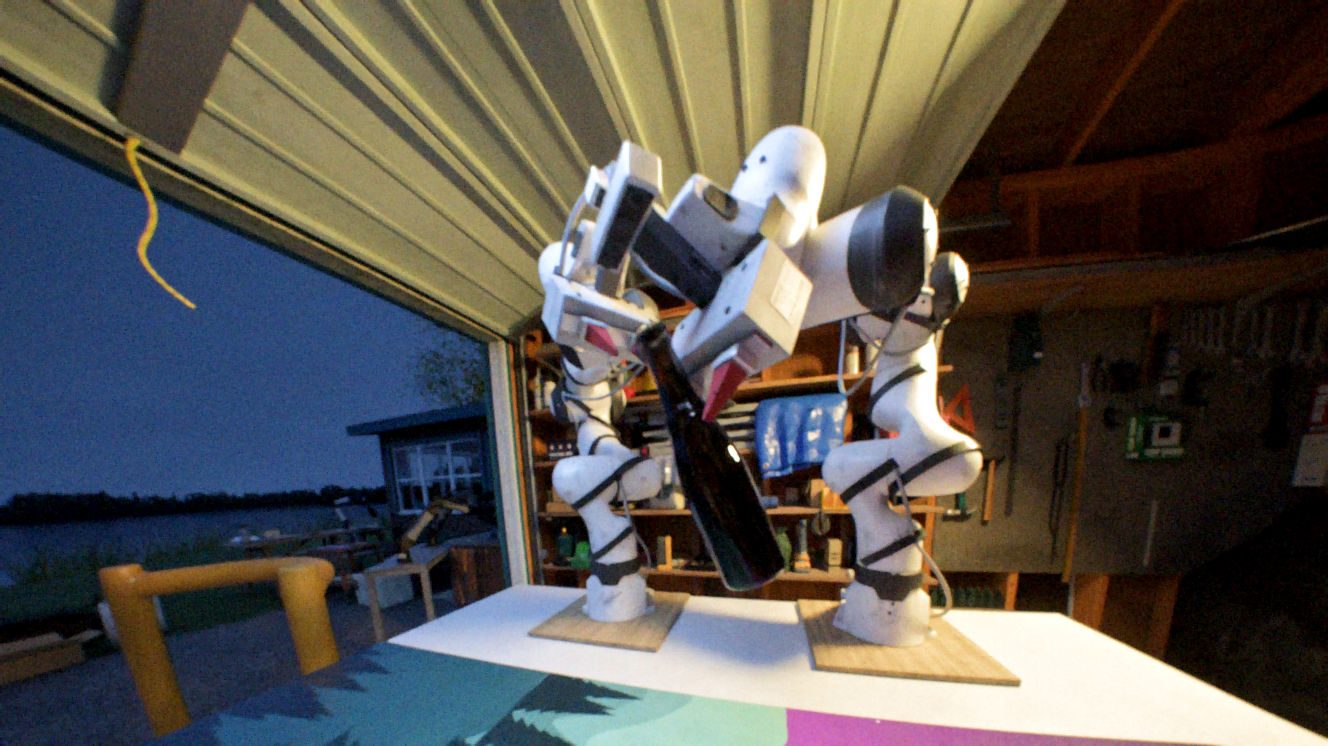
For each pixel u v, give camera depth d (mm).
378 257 1083
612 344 334
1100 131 1121
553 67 700
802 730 397
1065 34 919
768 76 732
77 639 2086
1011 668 486
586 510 699
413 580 4412
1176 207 1144
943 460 482
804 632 662
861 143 897
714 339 237
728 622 728
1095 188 1161
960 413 1410
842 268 288
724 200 233
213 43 523
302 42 579
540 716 442
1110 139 1137
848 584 1781
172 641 2526
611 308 354
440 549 2240
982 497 1432
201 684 1912
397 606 3388
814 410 1342
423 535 5042
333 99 678
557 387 853
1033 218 1218
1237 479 1122
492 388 1842
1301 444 1038
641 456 745
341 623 2944
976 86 719
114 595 782
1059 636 567
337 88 663
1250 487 1111
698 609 811
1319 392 995
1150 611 1390
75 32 484
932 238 257
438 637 695
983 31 609
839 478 607
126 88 529
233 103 613
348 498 4578
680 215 240
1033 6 563
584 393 853
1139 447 1176
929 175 999
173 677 884
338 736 399
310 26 551
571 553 1921
